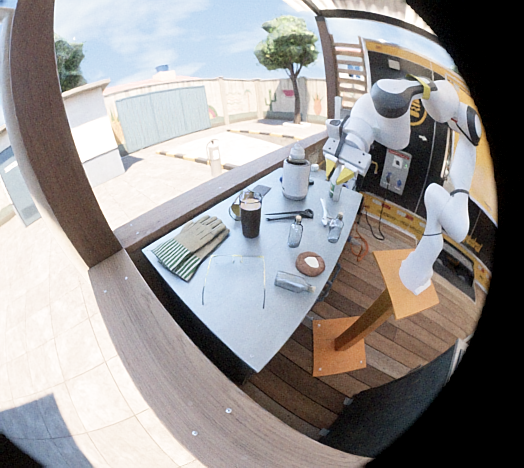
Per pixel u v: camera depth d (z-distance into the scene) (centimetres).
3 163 240.0
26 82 21.0
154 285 76.4
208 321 36.7
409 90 12.2
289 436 11.5
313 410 52.9
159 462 33.3
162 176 399.4
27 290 162.8
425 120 65.7
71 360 96.8
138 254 65.5
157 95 656.8
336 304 112.1
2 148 226.8
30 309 137.6
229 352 43.7
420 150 89.0
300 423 48.1
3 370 55.2
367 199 181.0
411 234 131.3
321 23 97.6
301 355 89.6
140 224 69.3
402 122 17.7
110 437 45.4
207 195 79.7
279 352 96.8
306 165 60.6
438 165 70.5
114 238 55.8
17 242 278.8
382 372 48.9
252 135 669.1
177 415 18.6
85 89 303.0
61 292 162.0
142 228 66.9
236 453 10.8
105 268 51.8
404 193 128.9
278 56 525.5
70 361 95.7
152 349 30.5
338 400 50.9
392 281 41.3
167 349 30.4
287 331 31.0
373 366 57.3
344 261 142.9
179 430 15.9
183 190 320.8
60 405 56.4
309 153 136.8
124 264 52.4
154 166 477.7
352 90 132.3
